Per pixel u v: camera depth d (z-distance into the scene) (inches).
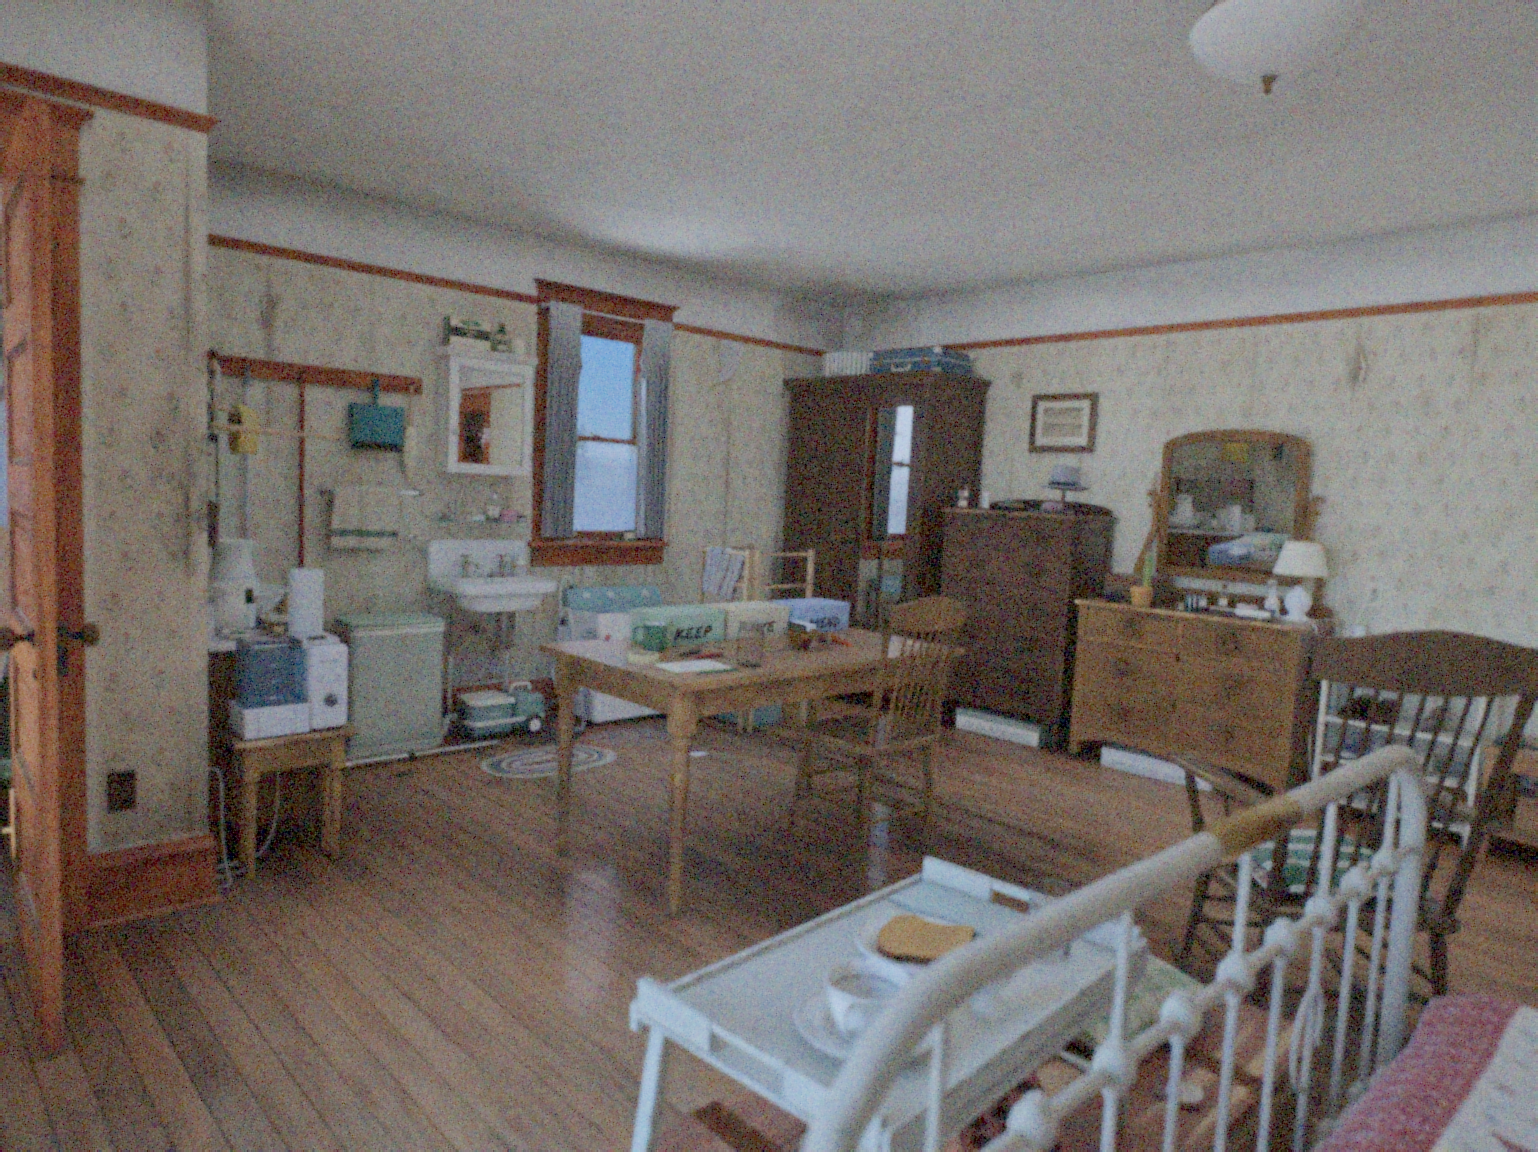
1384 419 178.63
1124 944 35.45
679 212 185.92
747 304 249.56
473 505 204.36
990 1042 41.35
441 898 122.29
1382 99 120.79
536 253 208.53
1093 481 220.25
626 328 224.17
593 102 134.00
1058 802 173.95
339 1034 91.80
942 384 226.48
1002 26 106.93
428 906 119.85
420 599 198.55
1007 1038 39.90
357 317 184.87
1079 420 221.64
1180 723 186.40
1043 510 208.86
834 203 175.28
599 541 225.94
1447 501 171.96
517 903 121.95
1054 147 142.47
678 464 239.59
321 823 137.73
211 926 111.95
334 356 182.75
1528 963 118.92
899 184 162.84
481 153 157.46
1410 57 109.50
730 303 245.77
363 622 177.73
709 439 245.41
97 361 106.00
